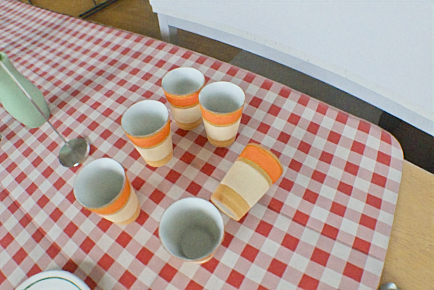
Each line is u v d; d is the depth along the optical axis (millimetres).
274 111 509
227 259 348
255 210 393
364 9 402
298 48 554
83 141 457
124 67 601
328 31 479
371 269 320
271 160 364
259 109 513
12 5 886
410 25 373
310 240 360
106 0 2310
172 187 414
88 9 2182
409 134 829
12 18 823
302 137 475
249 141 471
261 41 606
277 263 343
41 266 324
